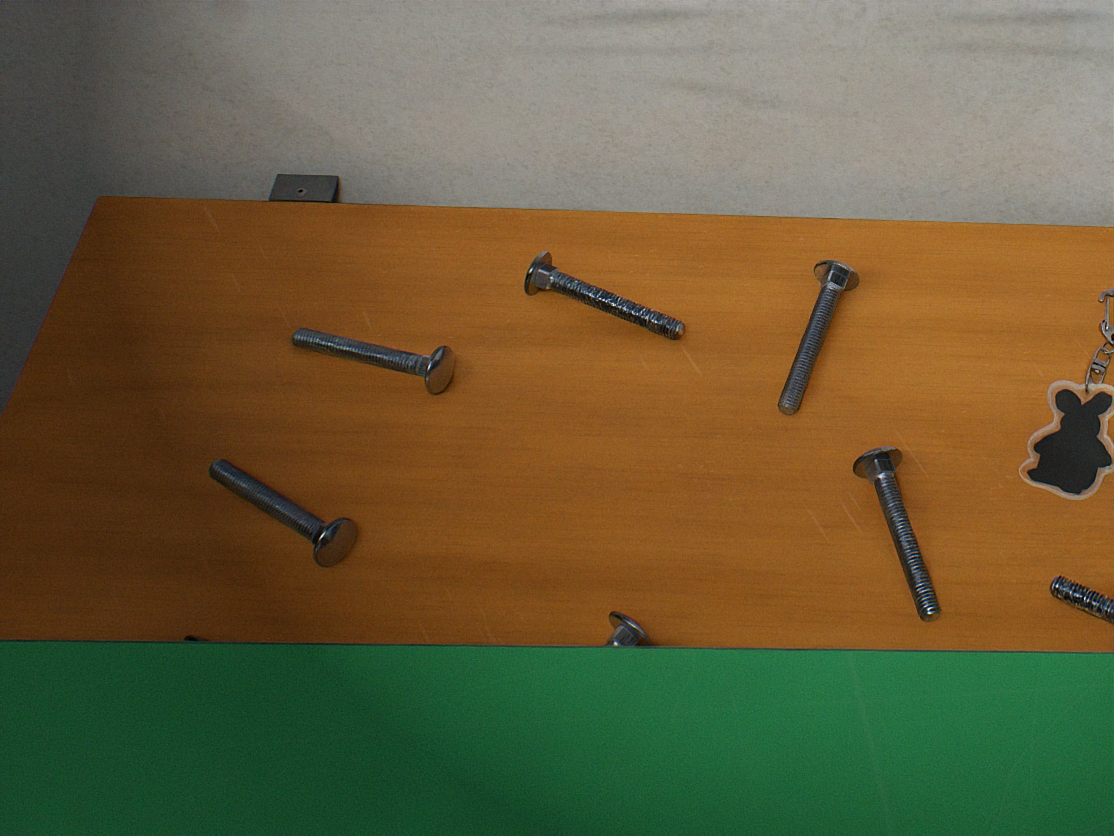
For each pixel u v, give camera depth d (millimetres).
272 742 401
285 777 396
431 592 845
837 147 976
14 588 848
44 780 396
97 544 862
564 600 841
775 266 965
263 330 941
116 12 934
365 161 999
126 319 946
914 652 414
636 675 411
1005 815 390
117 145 999
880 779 395
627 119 969
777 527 865
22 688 410
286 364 927
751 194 1003
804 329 939
